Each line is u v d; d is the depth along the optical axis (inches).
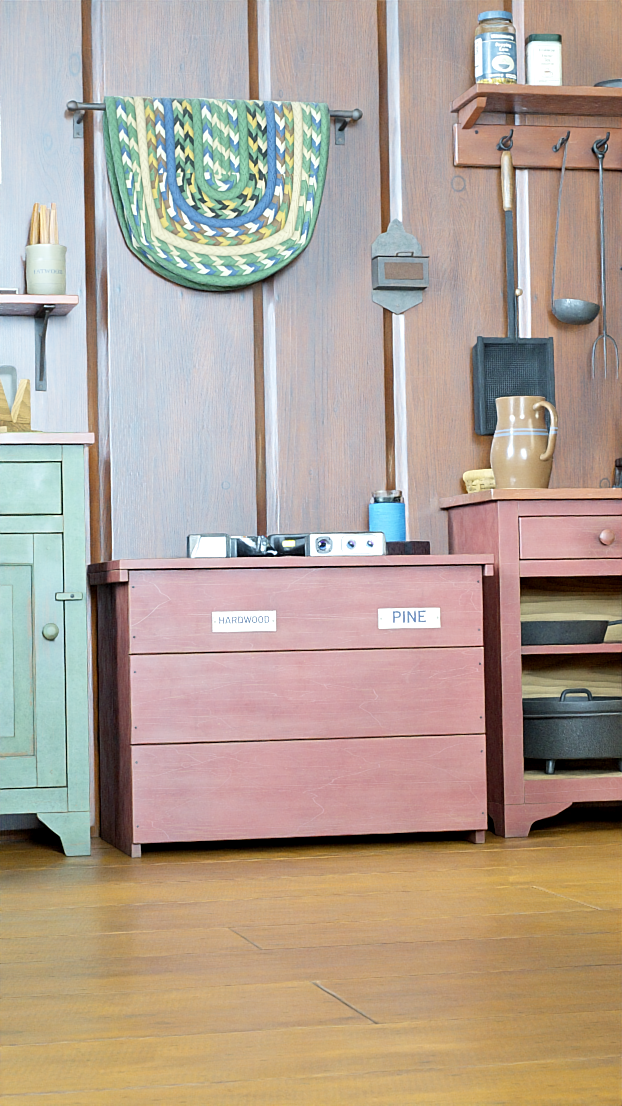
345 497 212.57
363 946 136.10
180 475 209.27
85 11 208.74
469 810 193.70
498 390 210.64
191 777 188.66
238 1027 110.07
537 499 200.82
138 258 208.99
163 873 176.61
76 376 207.47
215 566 188.86
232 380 210.55
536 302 217.10
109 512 207.88
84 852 190.92
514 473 201.34
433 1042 105.22
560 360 217.46
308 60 212.94
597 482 217.92
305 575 191.24
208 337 210.18
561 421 217.31
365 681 192.08
